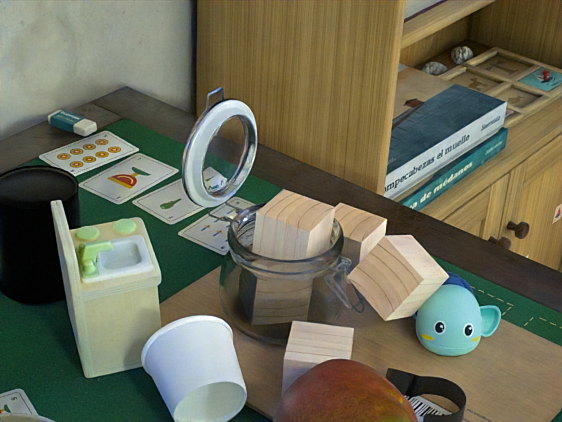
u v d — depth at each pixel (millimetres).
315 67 1358
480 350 971
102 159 1232
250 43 1411
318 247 951
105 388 915
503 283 1066
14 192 982
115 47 1389
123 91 1377
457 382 934
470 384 932
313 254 945
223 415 885
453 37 2034
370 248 1040
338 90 1350
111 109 1335
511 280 1071
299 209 947
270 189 1195
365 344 971
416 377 912
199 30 1459
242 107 961
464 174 1616
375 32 1280
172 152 1253
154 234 1111
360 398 750
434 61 1982
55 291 1008
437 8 1362
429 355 962
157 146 1263
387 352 963
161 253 1083
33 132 1277
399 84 1683
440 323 937
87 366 916
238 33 1417
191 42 1500
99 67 1380
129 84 1435
